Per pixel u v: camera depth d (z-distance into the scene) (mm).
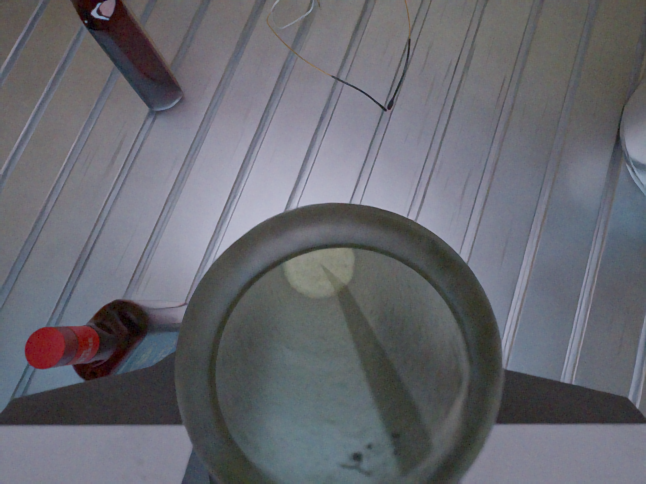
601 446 63
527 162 395
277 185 396
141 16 440
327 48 426
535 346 360
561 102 407
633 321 362
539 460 61
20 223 394
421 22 443
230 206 405
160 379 82
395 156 399
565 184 390
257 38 430
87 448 63
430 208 388
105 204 397
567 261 375
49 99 430
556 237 379
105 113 416
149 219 392
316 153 415
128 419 71
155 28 435
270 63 424
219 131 409
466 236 394
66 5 444
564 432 66
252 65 424
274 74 421
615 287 369
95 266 384
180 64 439
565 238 379
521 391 77
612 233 379
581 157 395
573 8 429
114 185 401
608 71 413
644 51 419
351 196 392
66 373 364
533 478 59
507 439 64
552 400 75
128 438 65
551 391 77
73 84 424
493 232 382
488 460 61
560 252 377
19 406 73
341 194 393
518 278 384
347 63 435
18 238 391
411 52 436
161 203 395
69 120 415
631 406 74
